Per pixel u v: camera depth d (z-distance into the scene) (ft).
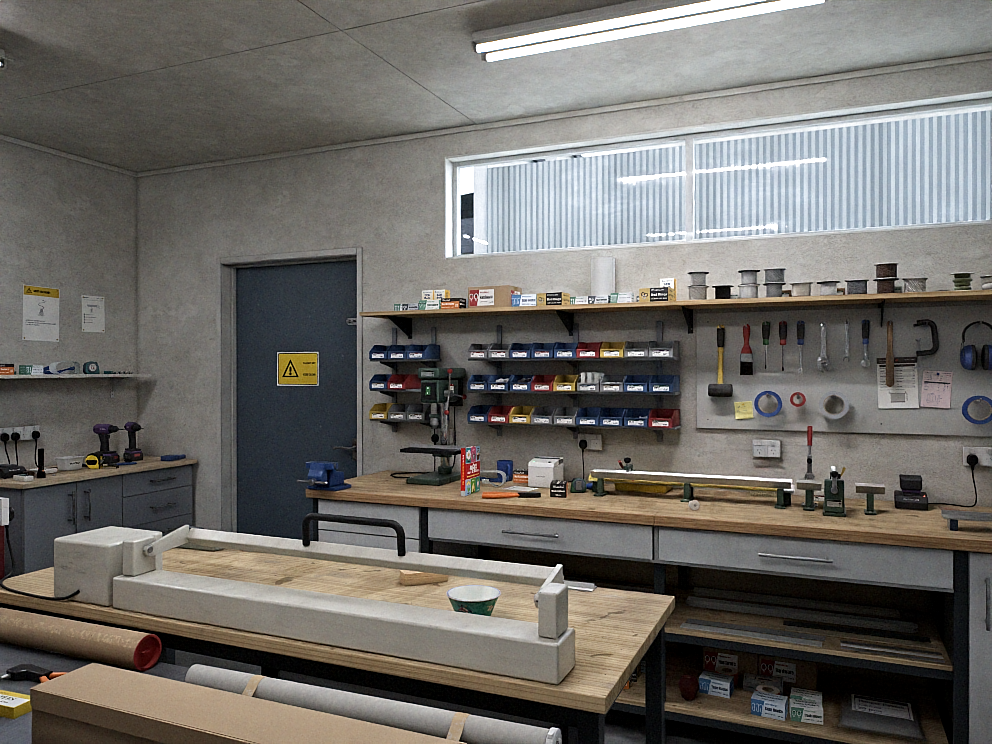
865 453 10.554
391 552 5.650
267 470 15.140
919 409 10.240
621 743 9.718
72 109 12.102
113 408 15.510
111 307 15.467
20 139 13.681
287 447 14.943
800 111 10.879
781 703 9.225
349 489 11.450
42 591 6.439
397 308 13.166
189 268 15.467
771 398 10.985
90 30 9.278
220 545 6.308
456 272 13.062
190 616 5.649
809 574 8.797
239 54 9.990
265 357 15.154
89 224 15.007
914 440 10.316
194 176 15.409
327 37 9.480
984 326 9.942
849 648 8.863
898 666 8.562
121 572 6.116
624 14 8.590
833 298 9.931
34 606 6.267
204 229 15.306
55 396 14.349
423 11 8.792
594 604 6.071
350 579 6.797
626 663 4.856
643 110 11.775
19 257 13.712
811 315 10.771
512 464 12.297
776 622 9.791
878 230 10.485
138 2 8.570
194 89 11.240
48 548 12.461
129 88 11.198
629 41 9.603
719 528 9.111
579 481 11.110
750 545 9.055
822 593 10.685
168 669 5.451
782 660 10.241
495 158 13.073
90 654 5.497
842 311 10.612
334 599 5.392
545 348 12.333
